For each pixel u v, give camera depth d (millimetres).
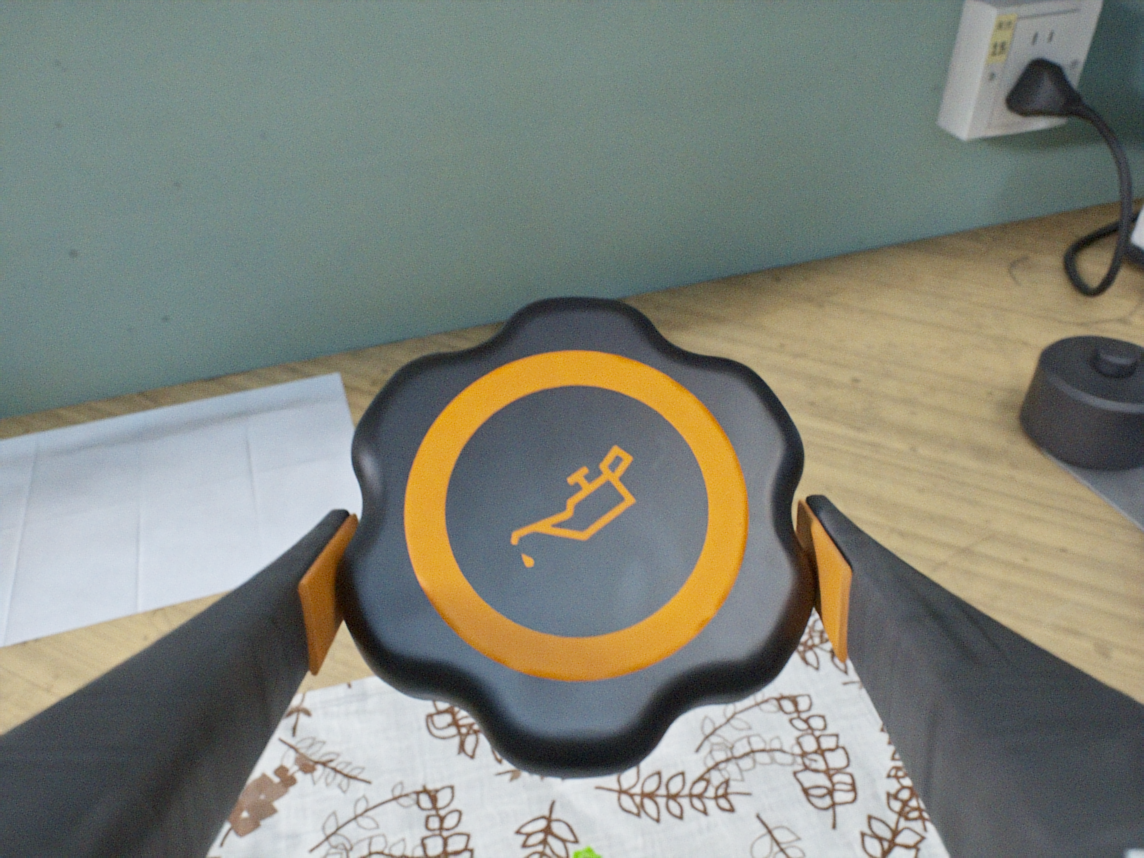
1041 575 455
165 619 444
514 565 126
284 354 613
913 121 668
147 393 587
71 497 512
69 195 514
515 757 118
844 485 509
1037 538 475
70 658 427
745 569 126
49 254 529
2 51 465
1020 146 714
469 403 135
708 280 691
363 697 406
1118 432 492
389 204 577
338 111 534
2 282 529
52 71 477
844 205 692
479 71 547
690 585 125
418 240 597
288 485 517
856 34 613
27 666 424
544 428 133
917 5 615
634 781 373
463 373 137
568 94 573
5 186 501
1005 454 526
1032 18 611
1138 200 774
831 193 682
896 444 535
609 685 120
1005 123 654
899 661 98
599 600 124
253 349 604
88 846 72
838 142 658
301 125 532
